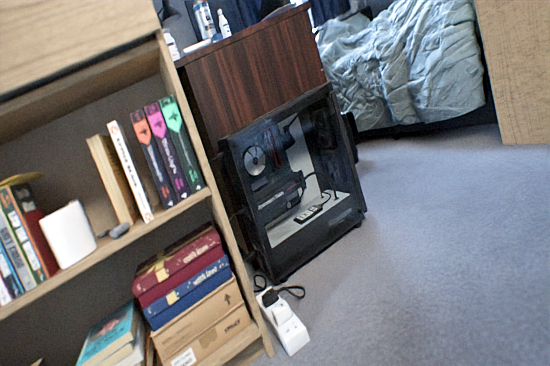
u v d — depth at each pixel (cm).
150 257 93.6
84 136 91.4
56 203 89.7
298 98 116.9
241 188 112.6
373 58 195.5
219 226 90.5
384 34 186.2
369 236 117.4
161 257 88.2
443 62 143.3
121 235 75.3
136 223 83.4
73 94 76.1
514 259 76.9
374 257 104.5
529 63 112.8
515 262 76.0
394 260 98.2
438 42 144.7
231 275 86.5
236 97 130.4
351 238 122.3
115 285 95.8
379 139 225.9
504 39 117.5
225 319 85.7
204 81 125.8
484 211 98.6
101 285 94.5
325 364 75.9
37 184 88.0
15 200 68.8
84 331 93.5
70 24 65.6
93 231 91.7
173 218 100.7
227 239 82.5
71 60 65.9
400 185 143.3
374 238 114.6
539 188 95.9
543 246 76.3
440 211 110.0
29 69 63.5
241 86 130.9
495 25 118.7
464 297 74.1
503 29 116.7
